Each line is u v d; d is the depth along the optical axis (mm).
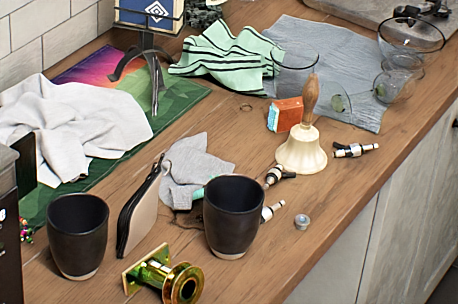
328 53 1837
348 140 1617
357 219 1782
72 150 1506
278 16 1945
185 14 1702
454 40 1901
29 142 1419
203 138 1573
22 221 1412
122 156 1549
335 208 1474
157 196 1405
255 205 1370
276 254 1386
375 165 1565
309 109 1511
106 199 1467
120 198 1470
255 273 1353
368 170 1553
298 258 1381
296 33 1892
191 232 1416
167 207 1458
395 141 1620
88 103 1658
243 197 1384
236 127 1632
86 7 1776
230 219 1310
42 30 1691
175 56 1805
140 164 1539
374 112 1684
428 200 2019
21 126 1575
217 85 1733
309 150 1534
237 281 1339
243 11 1955
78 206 1333
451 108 1883
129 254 1372
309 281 1924
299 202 1482
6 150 1120
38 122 1593
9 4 1593
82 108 1635
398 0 2015
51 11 1694
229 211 1398
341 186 1518
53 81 1717
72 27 1762
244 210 1391
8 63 1646
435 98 1731
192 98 1692
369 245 1794
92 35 1824
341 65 1805
